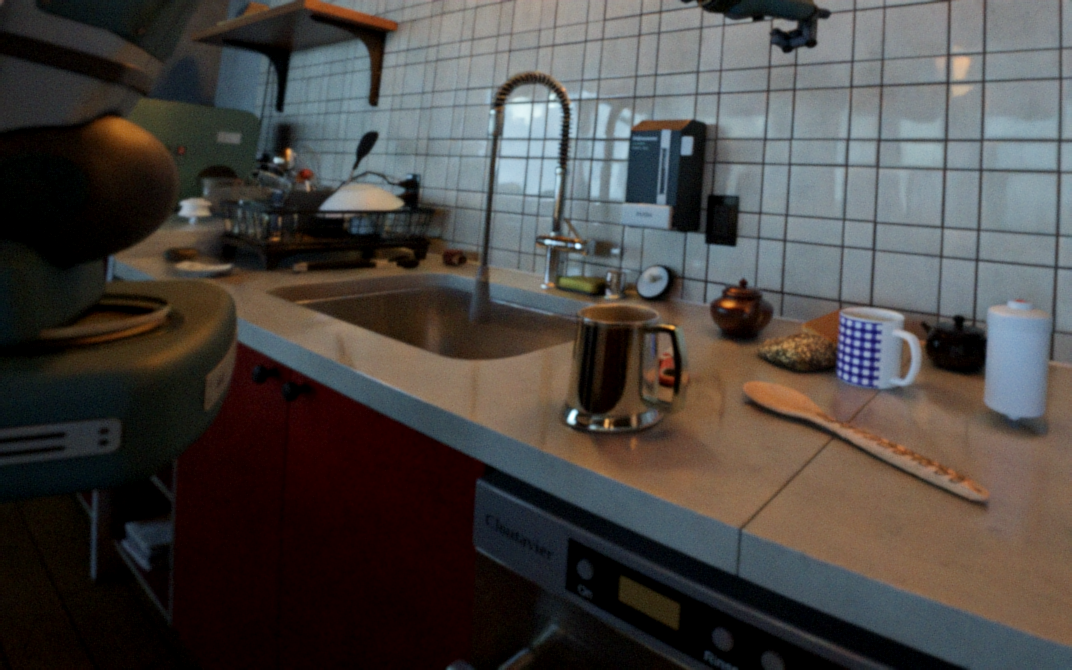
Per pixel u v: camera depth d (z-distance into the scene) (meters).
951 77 0.972
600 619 0.469
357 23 1.818
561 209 1.307
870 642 0.367
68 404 0.275
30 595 1.131
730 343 0.898
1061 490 0.466
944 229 0.955
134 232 0.350
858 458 0.519
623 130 1.338
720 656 0.403
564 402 0.586
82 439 0.276
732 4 0.620
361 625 0.672
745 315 0.911
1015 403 0.602
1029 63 0.910
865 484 0.471
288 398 0.755
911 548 0.382
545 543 0.502
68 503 1.484
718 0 0.612
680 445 0.531
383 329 1.288
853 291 1.024
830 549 0.379
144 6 0.343
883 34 1.042
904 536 0.396
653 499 0.440
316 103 2.149
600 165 1.365
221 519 0.907
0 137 0.306
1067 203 0.864
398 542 0.644
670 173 1.135
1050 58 0.895
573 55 1.448
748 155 1.162
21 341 0.290
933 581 0.347
